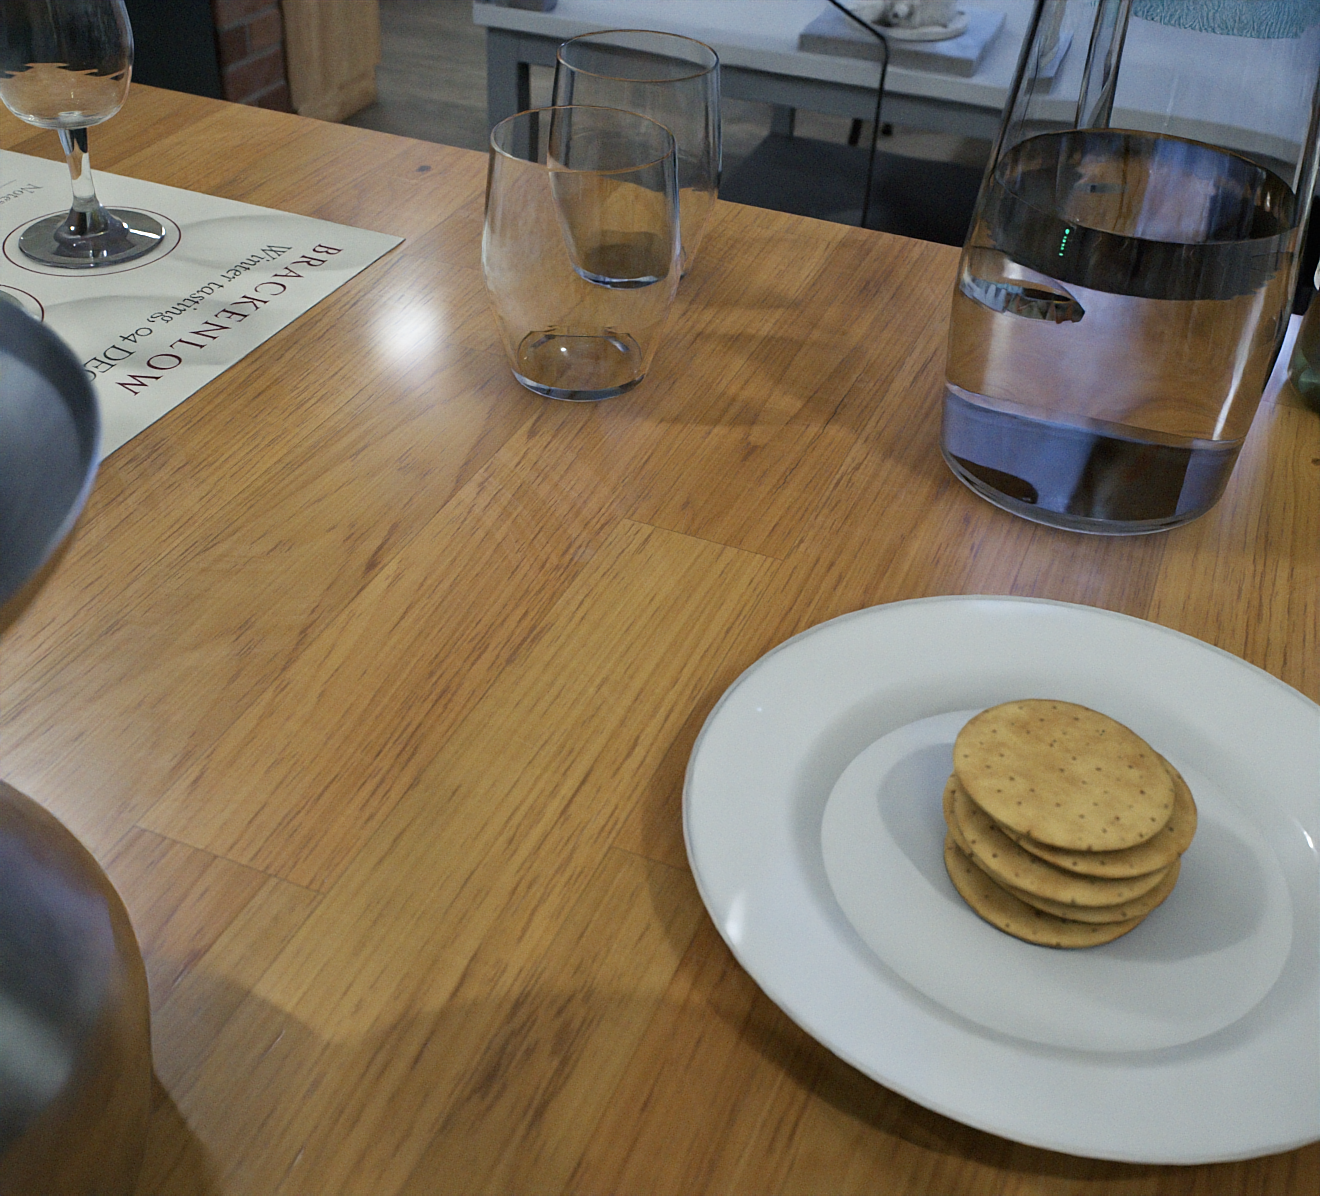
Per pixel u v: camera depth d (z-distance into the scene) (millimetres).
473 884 407
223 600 500
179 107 857
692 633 497
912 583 524
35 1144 278
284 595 504
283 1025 368
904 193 2610
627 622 500
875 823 423
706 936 396
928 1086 341
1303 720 447
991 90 1472
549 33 1597
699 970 387
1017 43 1578
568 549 531
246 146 815
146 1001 323
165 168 786
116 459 565
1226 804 435
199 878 404
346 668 475
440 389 616
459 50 3834
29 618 488
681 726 460
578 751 450
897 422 611
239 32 2980
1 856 293
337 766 440
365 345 643
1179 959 389
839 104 1541
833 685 455
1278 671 494
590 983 382
